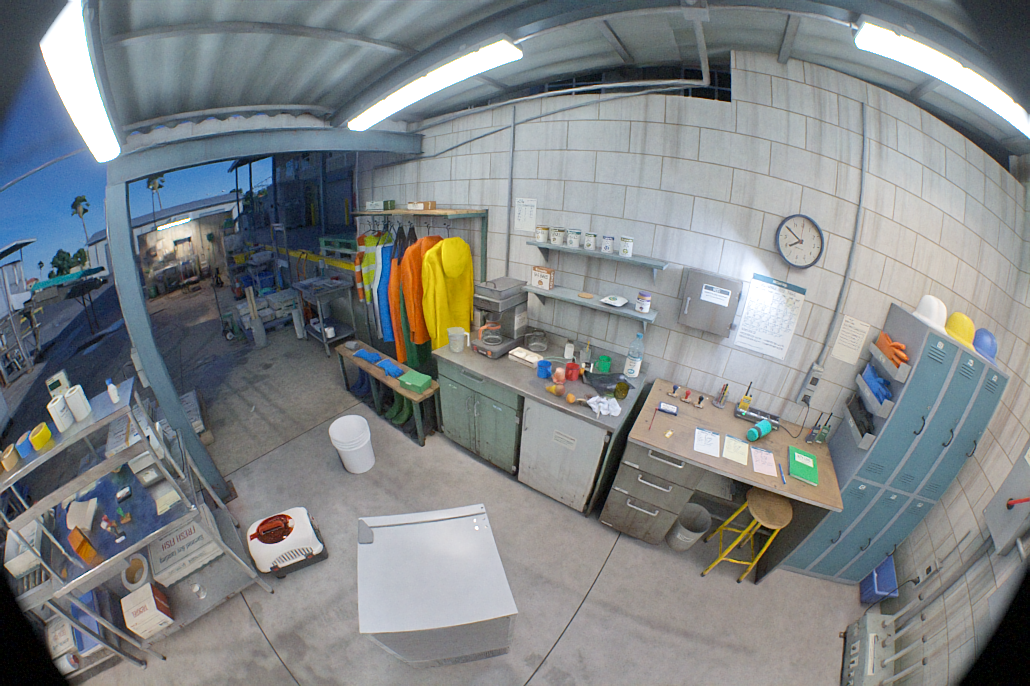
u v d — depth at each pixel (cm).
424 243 223.3
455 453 245.6
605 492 213.7
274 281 623.8
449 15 90.3
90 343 314.2
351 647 99.5
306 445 231.1
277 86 113.0
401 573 81.1
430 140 232.5
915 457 65.9
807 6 29.5
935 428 56.5
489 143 204.7
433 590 77.4
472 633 75.6
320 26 75.8
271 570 115.1
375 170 284.4
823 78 71.7
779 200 118.7
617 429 158.6
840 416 125.5
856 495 92.8
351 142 188.2
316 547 135.4
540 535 181.1
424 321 253.4
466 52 99.5
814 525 99.8
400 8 79.0
